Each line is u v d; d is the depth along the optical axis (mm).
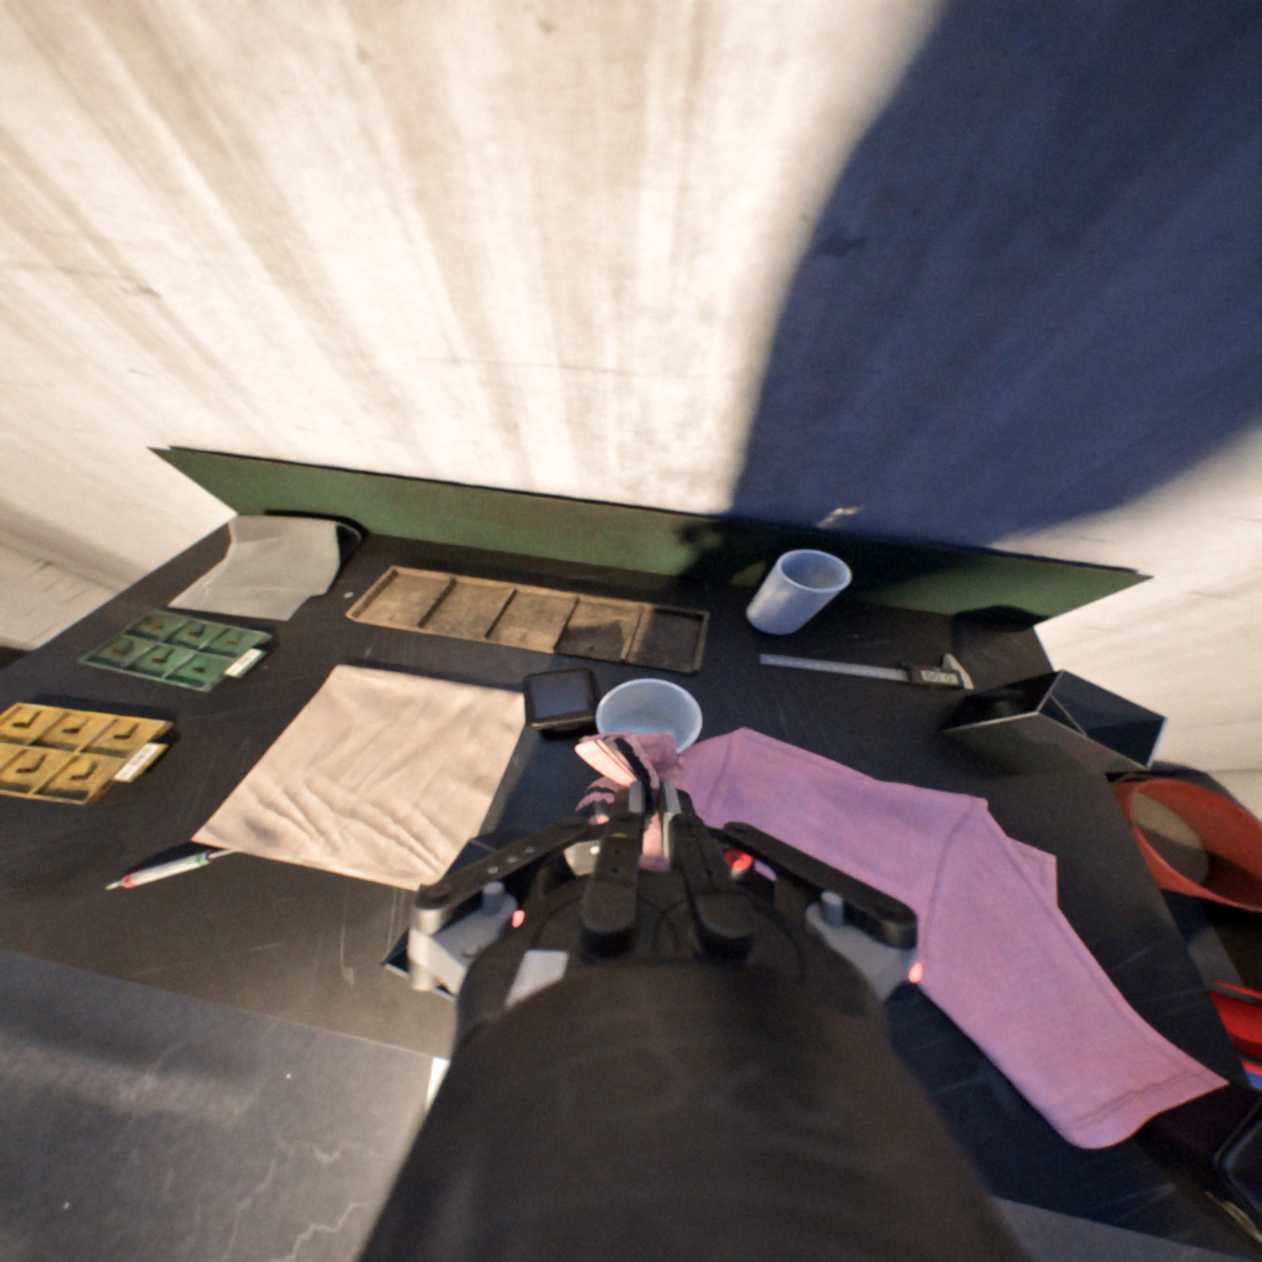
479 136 191
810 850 303
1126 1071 233
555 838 124
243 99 193
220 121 202
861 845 310
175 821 307
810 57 156
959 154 172
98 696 370
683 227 209
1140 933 283
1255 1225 180
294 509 506
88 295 303
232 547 483
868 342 243
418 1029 242
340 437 397
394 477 441
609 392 303
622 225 212
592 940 77
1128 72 148
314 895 281
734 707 385
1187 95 150
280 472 438
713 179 191
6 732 343
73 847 295
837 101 165
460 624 427
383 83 181
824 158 179
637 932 84
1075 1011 255
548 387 307
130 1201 623
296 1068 716
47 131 217
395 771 332
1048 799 340
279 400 366
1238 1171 186
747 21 152
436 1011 247
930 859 305
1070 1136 218
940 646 440
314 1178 642
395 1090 703
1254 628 427
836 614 465
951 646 440
